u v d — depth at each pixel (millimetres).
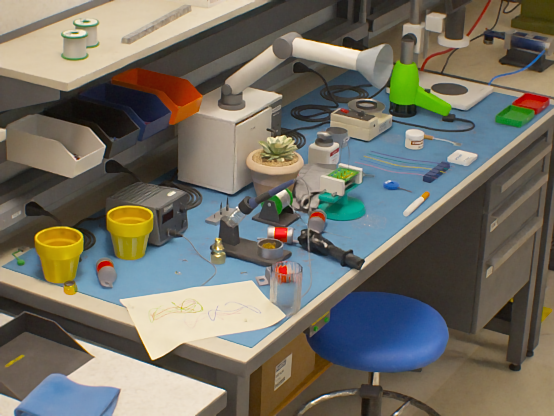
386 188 3719
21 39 3250
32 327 3052
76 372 2933
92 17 3416
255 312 3100
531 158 4233
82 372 2934
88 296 3144
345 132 3987
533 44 4618
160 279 3223
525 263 4487
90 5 3469
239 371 2931
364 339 3644
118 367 2957
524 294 4591
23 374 2909
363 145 3987
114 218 3323
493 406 4511
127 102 3459
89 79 3064
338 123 4025
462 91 4346
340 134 3944
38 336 3051
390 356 3581
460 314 4231
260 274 3263
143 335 3011
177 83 3532
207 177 3653
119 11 3466
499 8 5051
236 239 3355
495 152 3977
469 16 5148
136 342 3091
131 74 3562
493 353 4813
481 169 3872
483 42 4720
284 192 3513
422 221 3565
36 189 3347
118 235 3261
